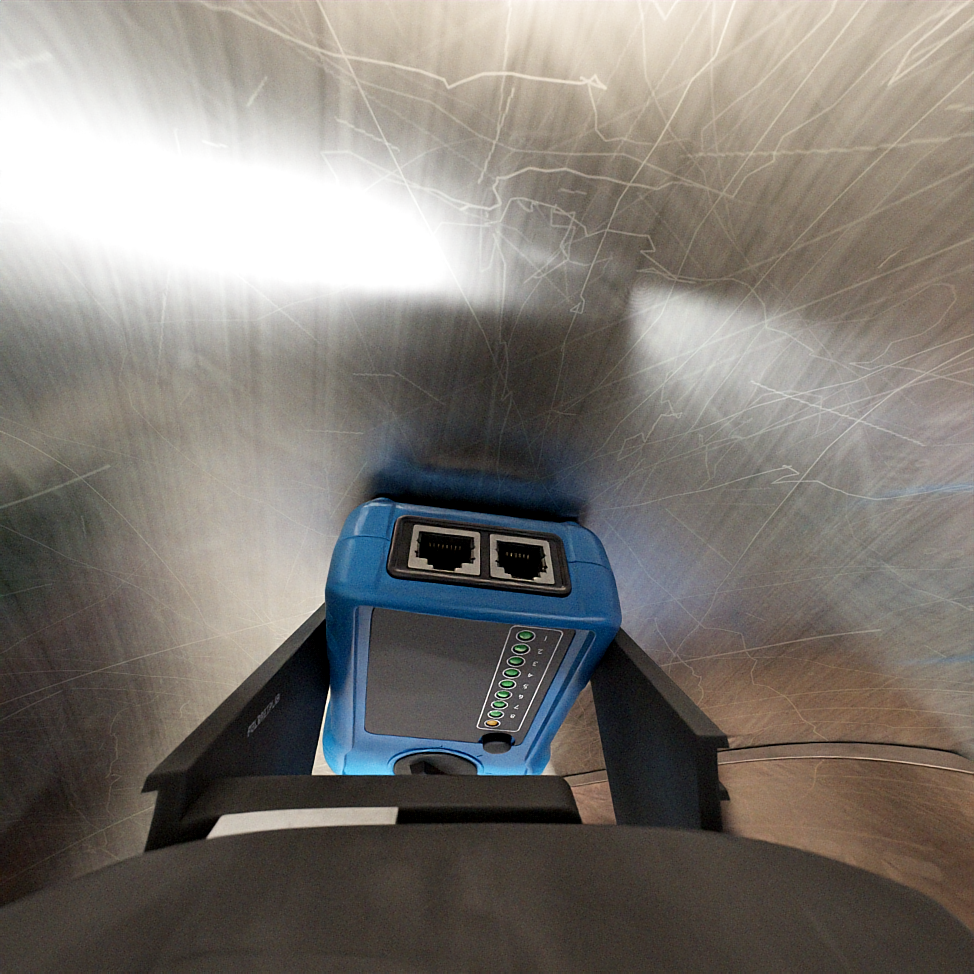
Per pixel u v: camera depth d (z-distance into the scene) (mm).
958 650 164
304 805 67
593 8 73
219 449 121
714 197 87
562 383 109
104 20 77
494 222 90
